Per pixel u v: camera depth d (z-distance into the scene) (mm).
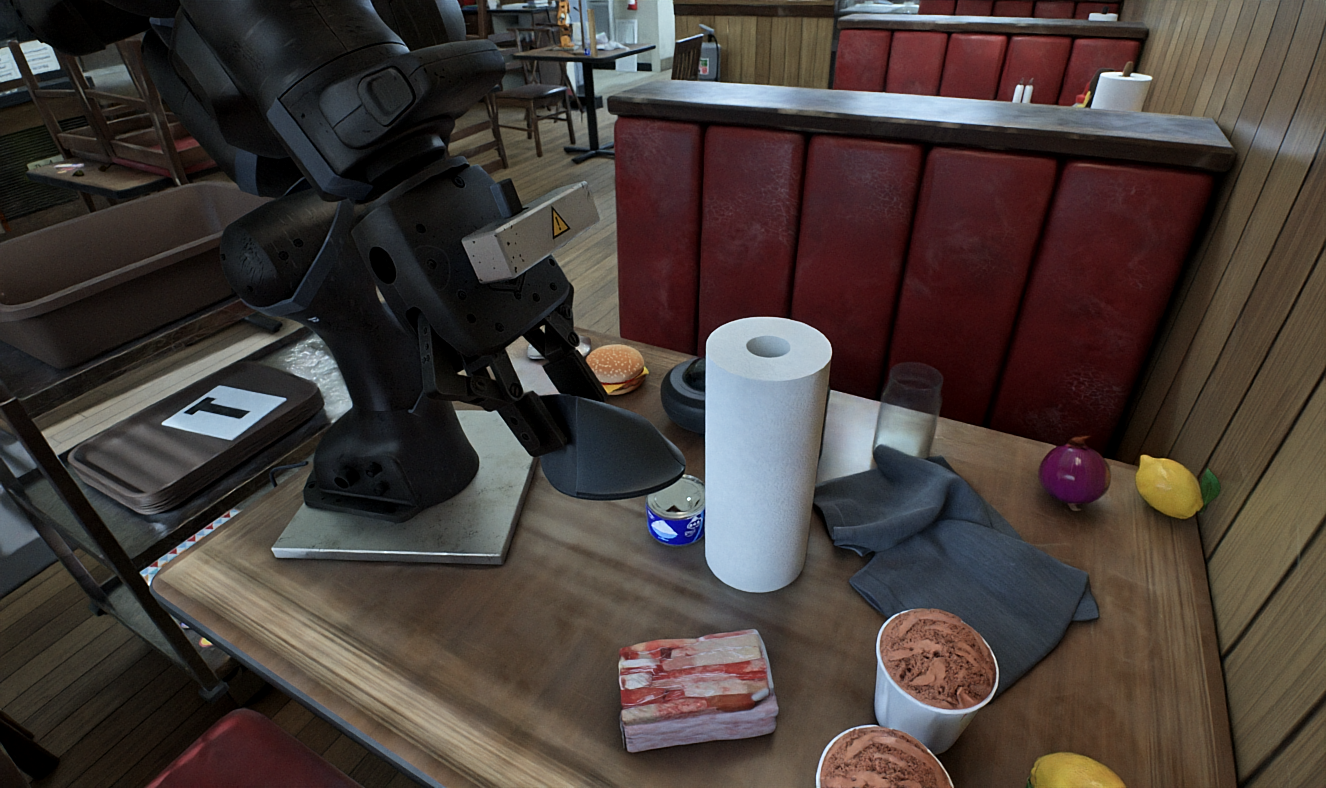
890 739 477
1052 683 619
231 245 585
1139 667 629
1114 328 1169
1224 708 590
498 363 379
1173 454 951
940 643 531
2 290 1138
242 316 1157
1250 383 751
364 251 357
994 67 2590
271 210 602
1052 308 1204
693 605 709
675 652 600
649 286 1611
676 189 1461
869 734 483
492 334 364
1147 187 1056
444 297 348
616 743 587
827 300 1408
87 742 1345
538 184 4494
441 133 381
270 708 1407
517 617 702
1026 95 2130
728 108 1329
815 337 620
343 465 800
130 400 2432
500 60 343
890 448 844
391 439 772
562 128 5876
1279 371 685
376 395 738
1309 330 641
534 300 395
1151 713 591
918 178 1228
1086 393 1240
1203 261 1048
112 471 1248
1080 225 1125
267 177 669
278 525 826
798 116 1271
